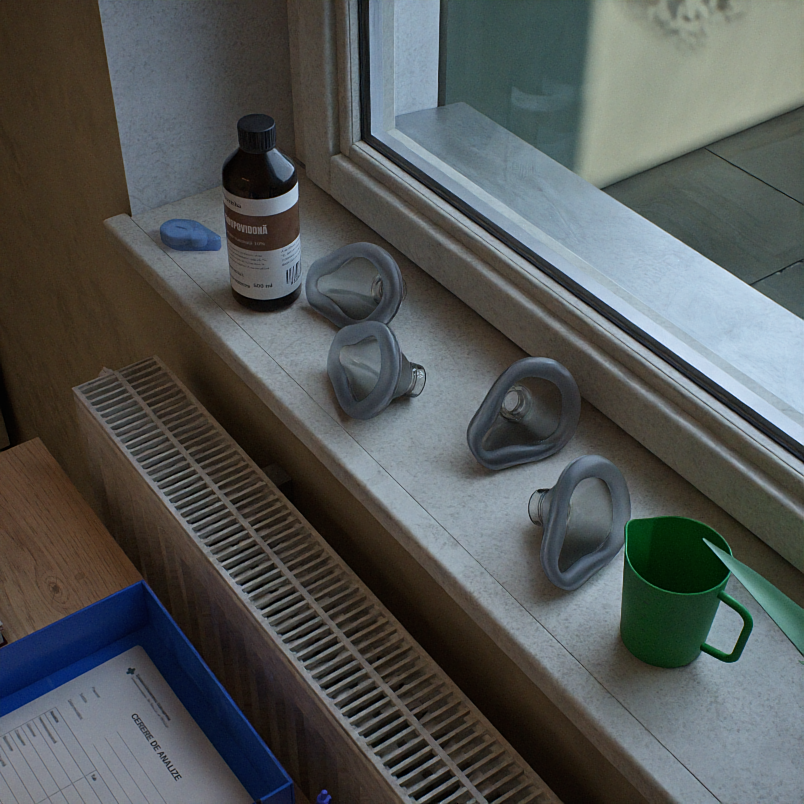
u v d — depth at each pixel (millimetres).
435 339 1208
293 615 1206
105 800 1061
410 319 1231
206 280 1279
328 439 1104
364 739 1001
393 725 1011
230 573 1129
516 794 969
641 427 1069
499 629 954
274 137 1147
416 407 1135
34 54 1431
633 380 1067
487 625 967
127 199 1360
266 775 1061
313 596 1109
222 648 1217
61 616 1220
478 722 1017
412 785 1027
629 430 1084
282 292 1226
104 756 1092
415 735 1062
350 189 1326
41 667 1148
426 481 1066
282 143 1435
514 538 1018
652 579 949
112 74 1265
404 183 1270
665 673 920
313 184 1414
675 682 914
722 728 885
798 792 847
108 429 1269
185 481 1215
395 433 1110
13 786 1070
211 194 1398
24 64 1474
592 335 1102
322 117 1317
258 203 1155
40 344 1933
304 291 1265
